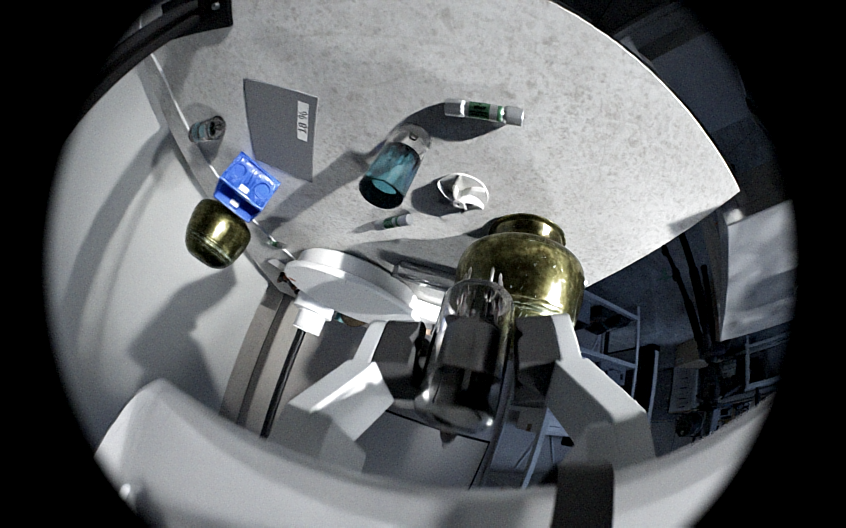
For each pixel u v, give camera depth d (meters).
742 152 0.358
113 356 0.266
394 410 1.469
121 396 0.274
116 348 0.279
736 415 1.051
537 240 0.202
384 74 0.157
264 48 0.140
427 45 0.129
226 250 0.356
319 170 0.278
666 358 2.359
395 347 0.065
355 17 0.116
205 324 0.688
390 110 0.187
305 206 0.358
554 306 0.185
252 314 1.046
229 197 0.325
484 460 1.429
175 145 0.350
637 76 0.090
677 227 0.168
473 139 0.190
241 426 1.196
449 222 0.296
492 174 0.216
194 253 0.327
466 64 0.136
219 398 0.846
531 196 0.222
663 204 0.159
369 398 0.063
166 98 0.188
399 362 0.061
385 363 0.062
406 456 0.892
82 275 0.174
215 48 0.132
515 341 0.065
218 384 0.830
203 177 0.364
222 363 0.847
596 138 0.146
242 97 0.193
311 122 0.212
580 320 1.482
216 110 0.212
